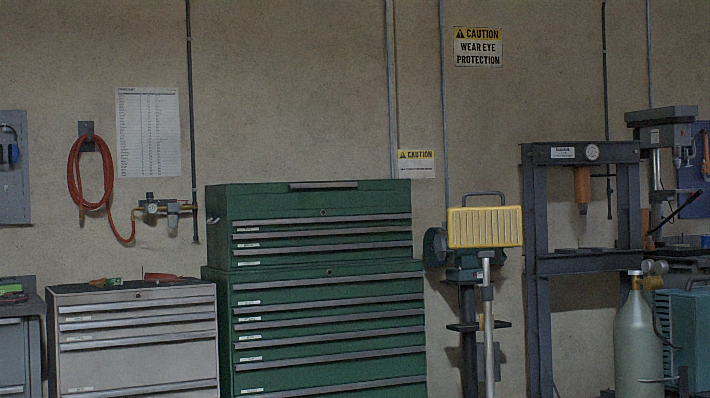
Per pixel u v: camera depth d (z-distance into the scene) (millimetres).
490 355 3377
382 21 5604
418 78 5689
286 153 5371
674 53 6414
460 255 5479
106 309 4449
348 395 4876
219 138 5226
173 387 4563
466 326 5422
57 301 4401
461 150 5794
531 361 5641
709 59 6527
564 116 6078
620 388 3602
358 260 4975
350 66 5524
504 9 5918
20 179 4791
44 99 4883
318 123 5446
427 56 5713
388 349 4944
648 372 3550
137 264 5052
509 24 5931
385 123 5605
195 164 5174
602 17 6154
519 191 5947
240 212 4737
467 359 5513
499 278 5886
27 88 4852
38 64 4873
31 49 4861
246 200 4750
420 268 5040
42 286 4870
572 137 6100
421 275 5002
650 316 3576
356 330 5194
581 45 6132
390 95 5594
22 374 4284
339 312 4861
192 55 5174
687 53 6456
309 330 4799
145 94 5073
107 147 4849
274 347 4729
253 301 4690
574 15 6114
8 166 4770
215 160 5216
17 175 4786
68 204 4922
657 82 6359
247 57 5291
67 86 4926
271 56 5343
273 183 4803
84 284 4860
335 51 5489
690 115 5801
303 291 4789
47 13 4892
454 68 5782
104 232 4989
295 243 4843
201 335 4617
